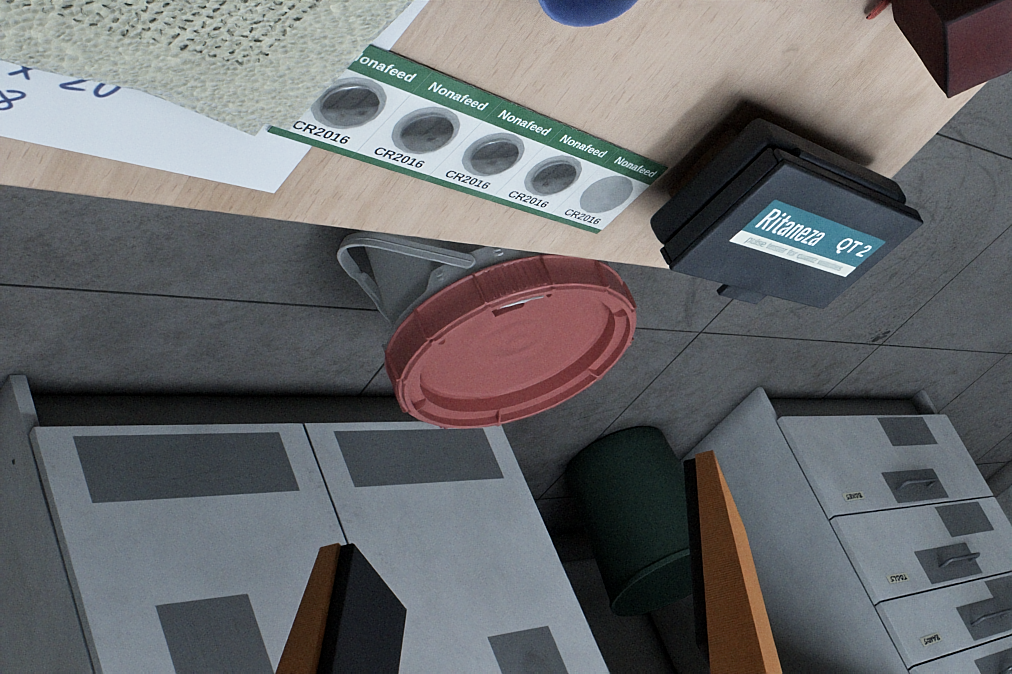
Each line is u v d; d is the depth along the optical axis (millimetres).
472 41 440
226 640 1506
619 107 510
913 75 599
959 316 2955
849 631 2556
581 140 514
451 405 1638
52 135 385
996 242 2700
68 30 346
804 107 576
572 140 511
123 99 387
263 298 1654
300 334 1758
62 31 345
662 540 2426
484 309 1456
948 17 480
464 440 1979
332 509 1726
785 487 2659
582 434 2477
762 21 510
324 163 454
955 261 2676
